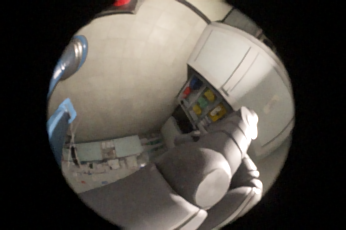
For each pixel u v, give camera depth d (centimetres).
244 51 41.1
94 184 101.4
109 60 67.9
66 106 8.3
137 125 262.8
